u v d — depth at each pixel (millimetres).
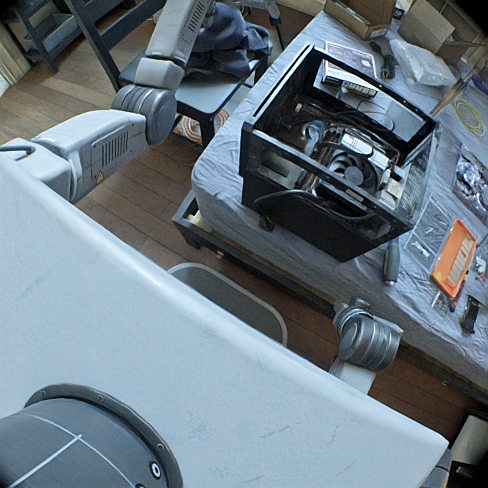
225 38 715
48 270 106
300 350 1119
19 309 102
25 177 115
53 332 101
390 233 391
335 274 637
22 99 1370
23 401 94
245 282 1169
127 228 1205
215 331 103
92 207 1222
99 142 315
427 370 852
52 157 247
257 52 847
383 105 724
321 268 645
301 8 1509
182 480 90
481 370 592
